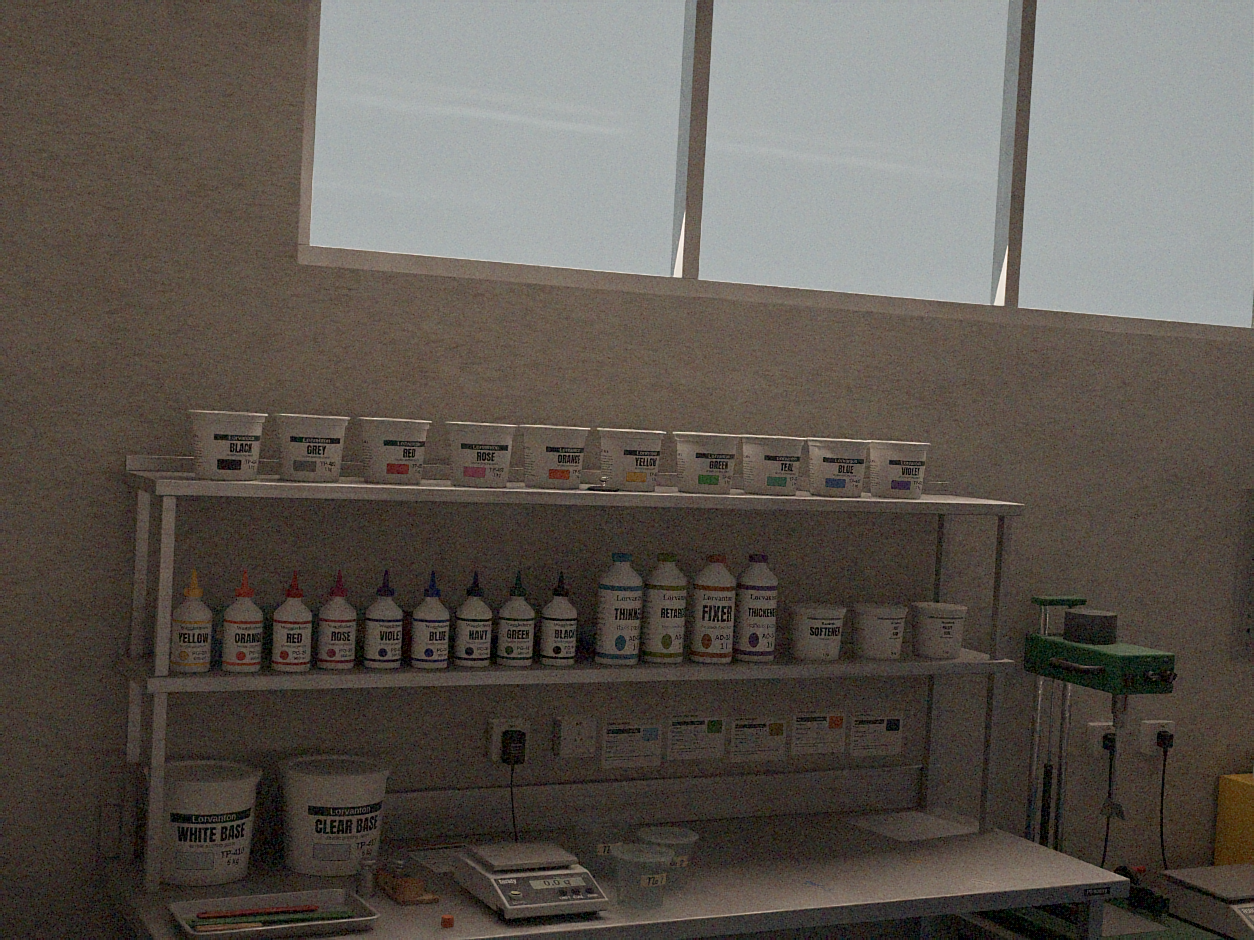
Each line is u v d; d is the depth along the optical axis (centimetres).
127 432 354.8
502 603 391.9
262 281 364.8
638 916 333.7
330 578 374.6
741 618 389.8
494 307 387.1
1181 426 473.9
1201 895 437.5
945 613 409.9
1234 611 485.2
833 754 431.9
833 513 428.0
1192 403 475.1
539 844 349.6
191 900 319.9
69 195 347.4
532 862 336.4
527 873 335.2
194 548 361.9
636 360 402.8
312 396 370.7
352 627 349.7
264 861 357.6
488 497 354.7
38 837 351.8
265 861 357.6
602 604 374.1
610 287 406.6
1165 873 448.1
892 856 388.8
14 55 341.5
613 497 366.7
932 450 439.4
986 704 416.4
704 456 381.2
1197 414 476.1
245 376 364.4
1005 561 413.4
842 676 393.6
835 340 425.4
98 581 354.0
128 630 357.1
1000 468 448.8
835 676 392.8
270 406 367.0
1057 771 449.0
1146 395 468.0
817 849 391.4
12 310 344.0
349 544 376.0
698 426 410.6
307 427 345.4
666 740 411.7
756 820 415.5
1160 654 418.4
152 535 358.1
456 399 384.6
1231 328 488.8
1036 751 443.5
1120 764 471.4
